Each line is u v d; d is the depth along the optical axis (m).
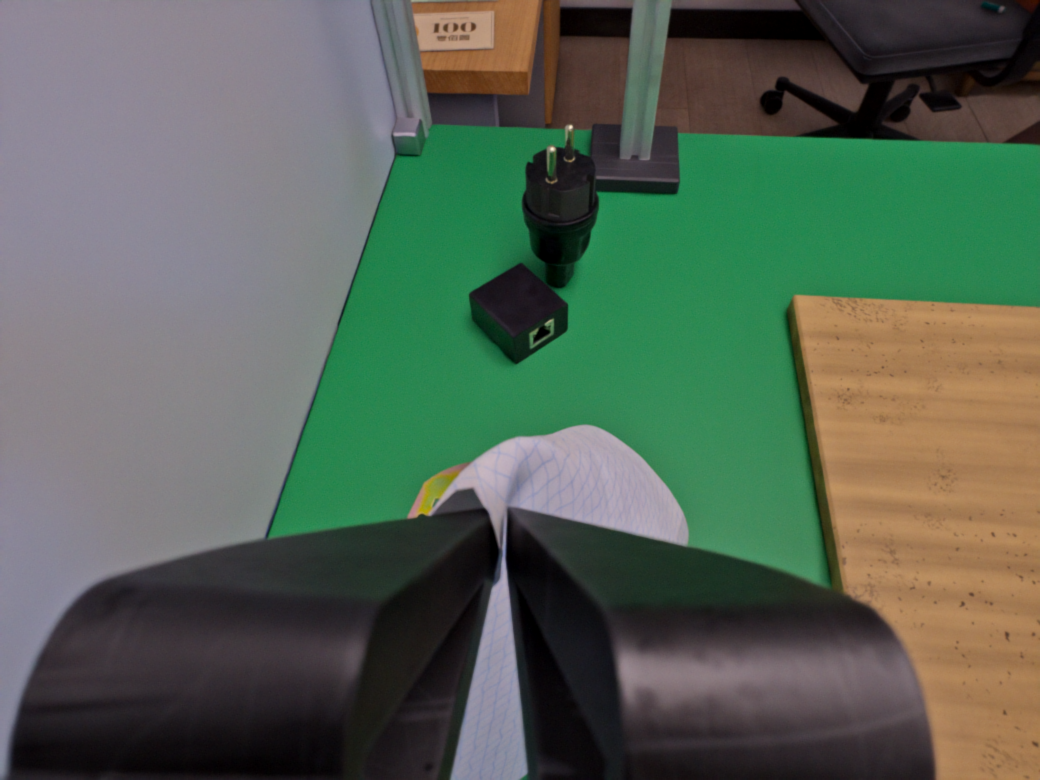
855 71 1.279
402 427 0.339
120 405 0.206
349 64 0.374
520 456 0.125
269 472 0.307
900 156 0.455
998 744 0.241
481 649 0.150
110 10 0.192
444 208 0.435
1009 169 0.444
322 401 0.350
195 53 0.232
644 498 0.218
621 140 0.431
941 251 0.402
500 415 0.342
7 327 0.164
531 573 0.081
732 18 2.041
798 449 0.327
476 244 0.415
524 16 0.722
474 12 0.726
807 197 0.433
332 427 0.340
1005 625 0.264
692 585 0.052
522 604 0.095
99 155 0.191
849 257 0.401
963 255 0.400
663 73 1.994
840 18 1.290
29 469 0.173
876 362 0.339
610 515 0.178
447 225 0.425
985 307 0.358
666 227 0.420
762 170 0.450
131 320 0.208
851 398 0.326
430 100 0.716
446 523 0.087
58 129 0.176
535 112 1.778
